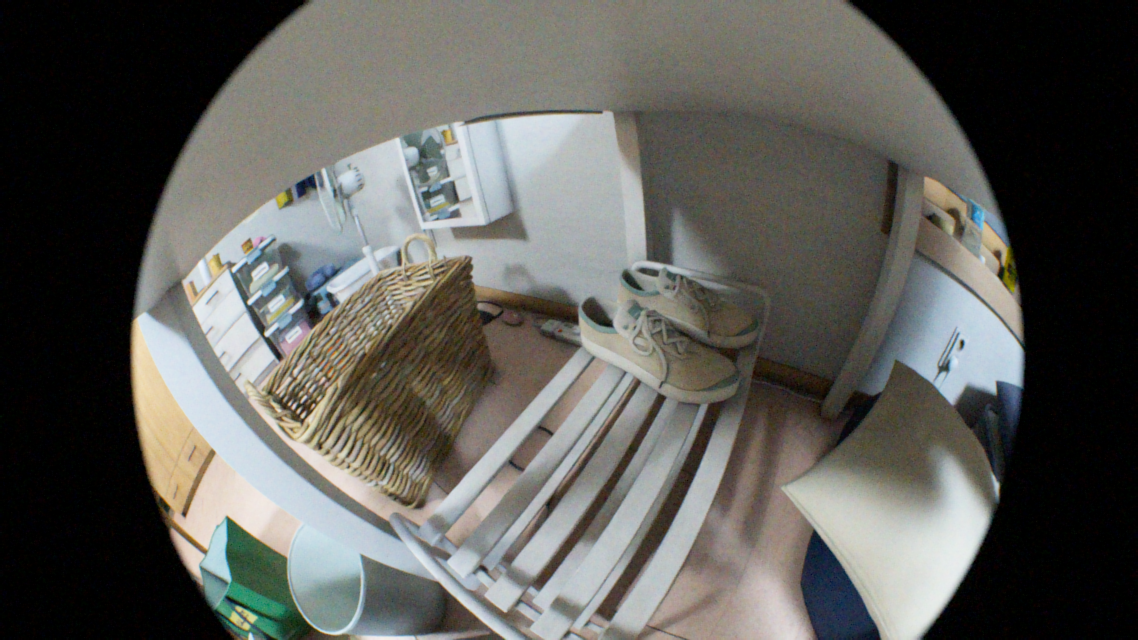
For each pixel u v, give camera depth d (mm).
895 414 205
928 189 172
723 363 363
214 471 532
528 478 339
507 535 449
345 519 185
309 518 149
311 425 290
